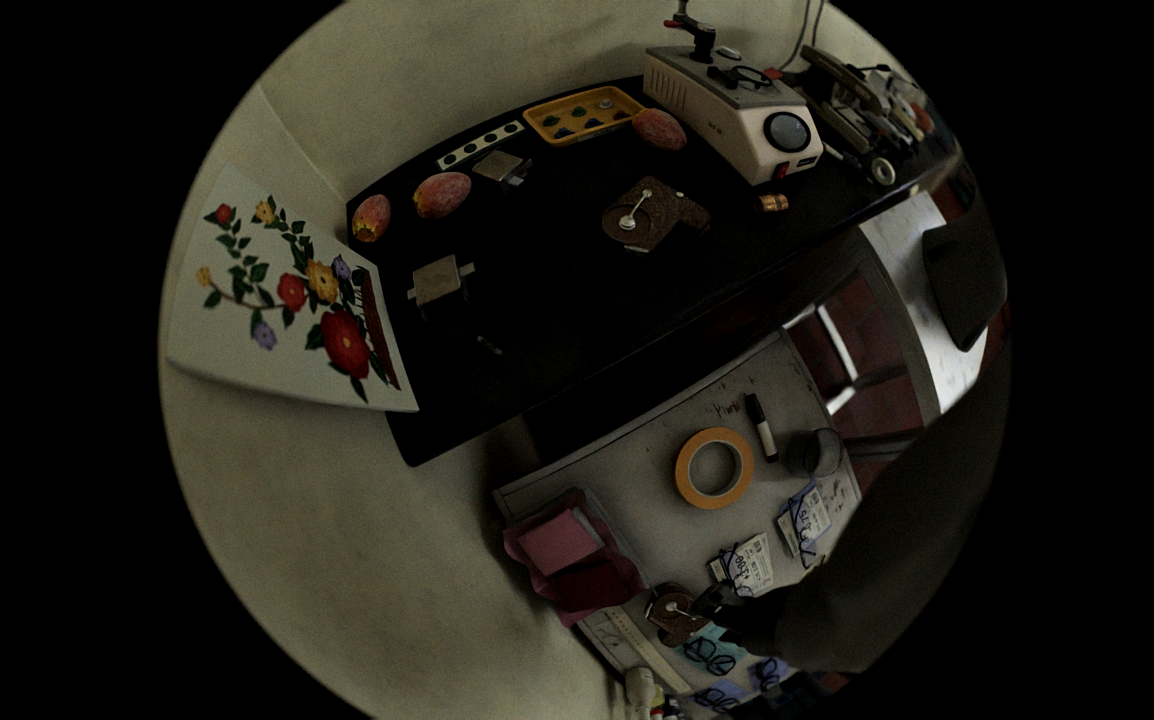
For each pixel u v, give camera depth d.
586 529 0.360
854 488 0.400
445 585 0.234
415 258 0.368
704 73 0.291
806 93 0.421
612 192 0.376
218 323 0.099
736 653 0.333
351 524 0.177
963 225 0.182
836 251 0.394
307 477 0.158
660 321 0.332
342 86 0.222
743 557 0.384
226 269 0.111
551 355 0.328
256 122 0.124
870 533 0.078
